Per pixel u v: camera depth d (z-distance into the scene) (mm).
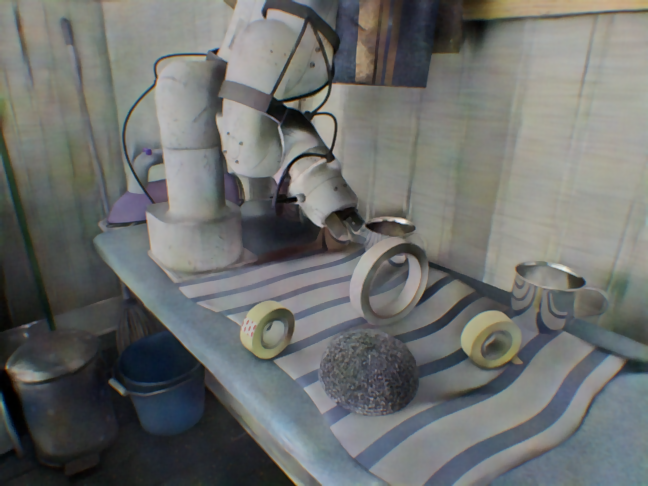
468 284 585
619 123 466
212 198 590
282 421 354
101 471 1279
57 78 1566
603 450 324
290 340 456
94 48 1619
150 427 1394
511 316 505
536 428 343
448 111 622
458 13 505
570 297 438
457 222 656
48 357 1189
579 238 528
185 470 1292
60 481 1241
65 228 1737
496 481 299
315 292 557
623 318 510
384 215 766
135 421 1471
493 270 629
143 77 1438
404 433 339
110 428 1360
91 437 1285
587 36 469
